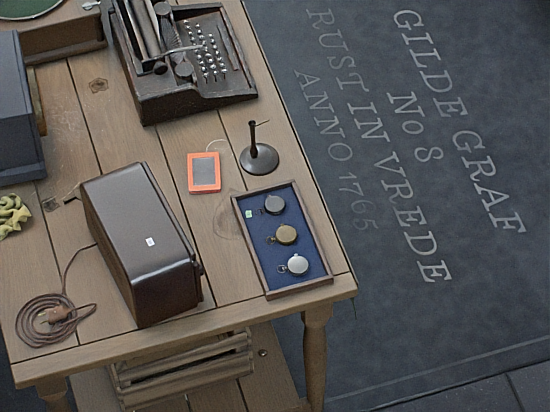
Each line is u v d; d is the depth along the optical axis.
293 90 4.689
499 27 4.820
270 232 3.444
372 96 4.669
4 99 3.363
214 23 3.802
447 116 4.618
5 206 3.474
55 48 3.745
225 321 3.324
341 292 3.360
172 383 3.793
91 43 3.757
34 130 3.424
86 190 3.298
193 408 3.848
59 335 3.304
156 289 3.219
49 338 3.297
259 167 3.545
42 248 3.444
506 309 4.220
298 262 3.377
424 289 4.263
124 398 3.772
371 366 4.125
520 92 4.666
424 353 4.145
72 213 3.499
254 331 3.974
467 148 4.546
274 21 4.855
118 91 3.705
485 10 4.863
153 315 3.287
